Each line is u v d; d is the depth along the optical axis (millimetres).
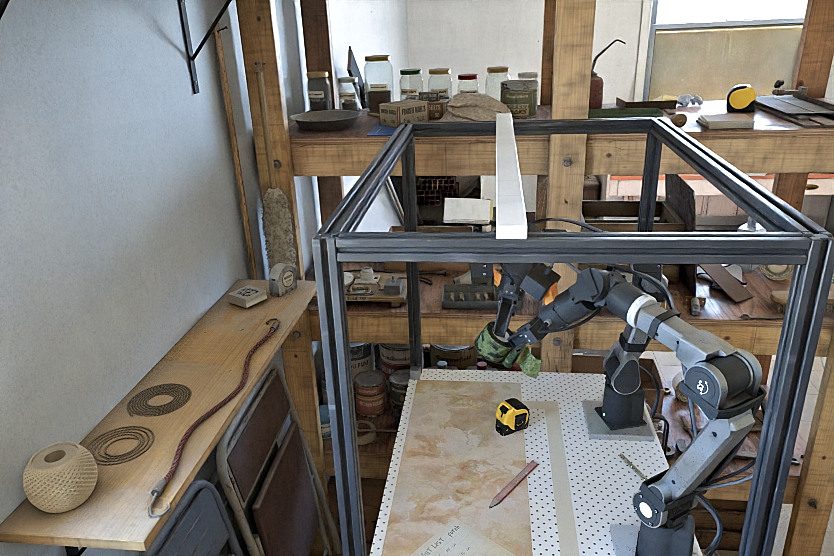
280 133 1766
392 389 2347
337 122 1869
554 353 1914
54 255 1030
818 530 2030
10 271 940
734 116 1738
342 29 2818
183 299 1445
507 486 1370
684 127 1723
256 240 1867
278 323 1474
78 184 1085
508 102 1949
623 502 1330
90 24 1113
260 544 1592
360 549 993
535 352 2549
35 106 986
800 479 2000
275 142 1777
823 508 1998
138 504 954
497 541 1243
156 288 1332
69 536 903
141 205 1273
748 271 2143
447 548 1229
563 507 1322
